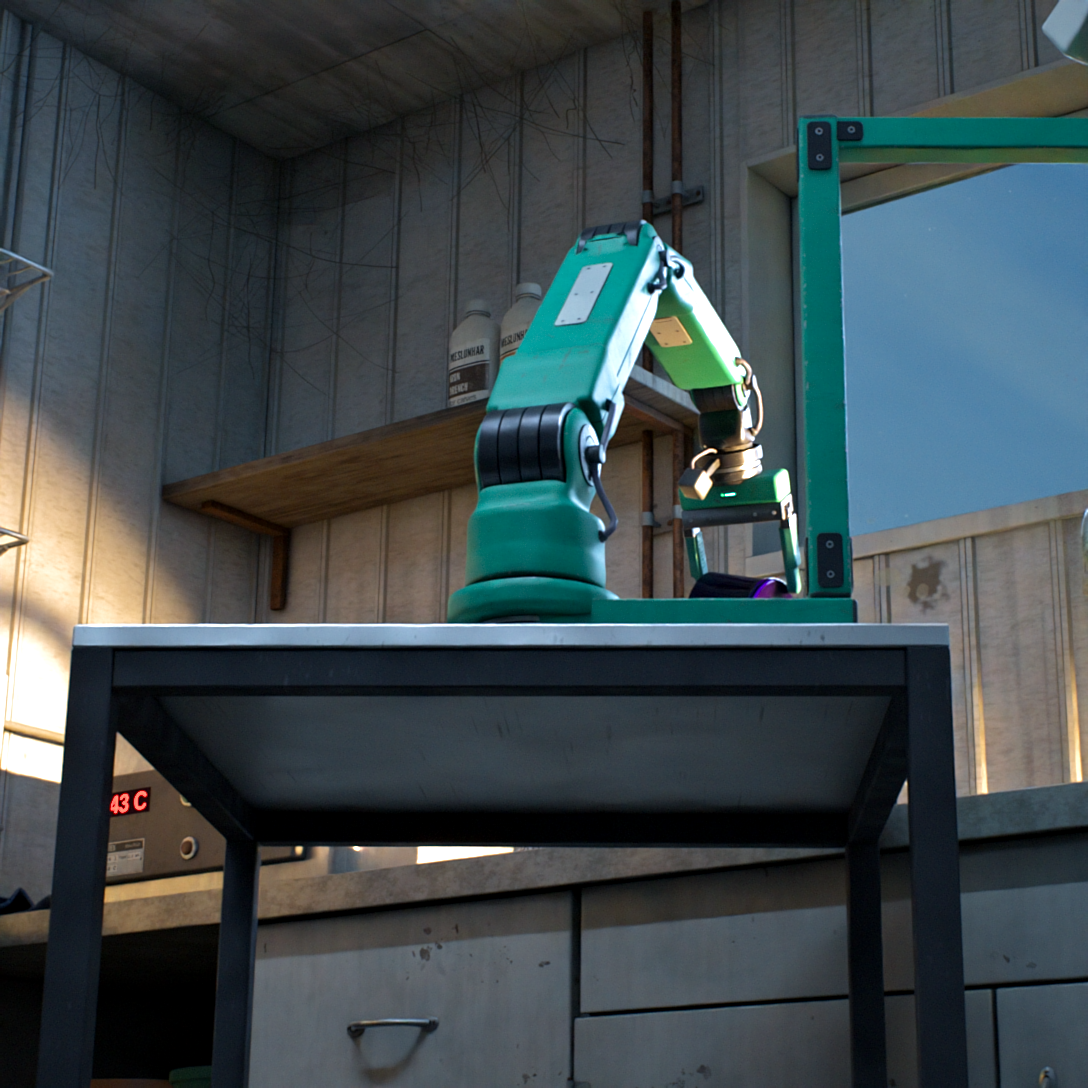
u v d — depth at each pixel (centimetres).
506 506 177.4
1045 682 269.9
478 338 321.5
